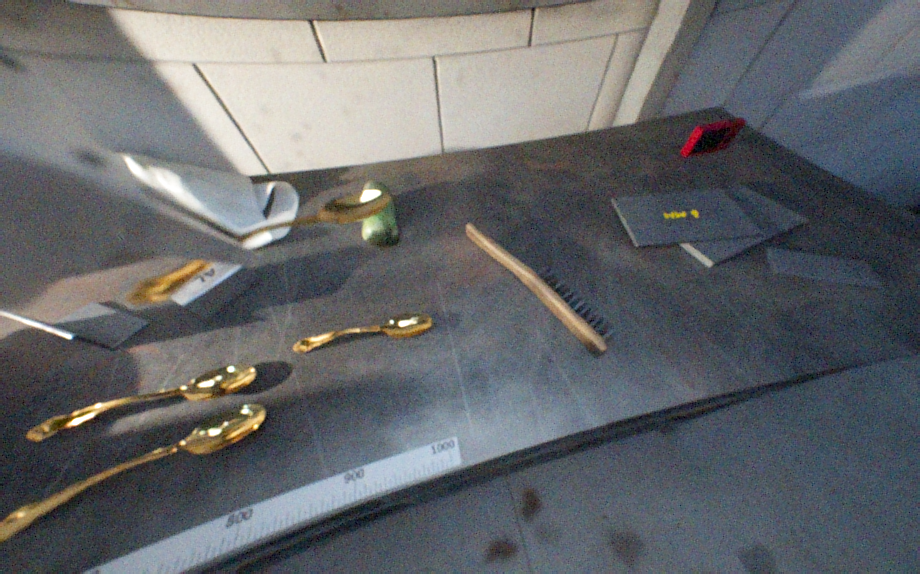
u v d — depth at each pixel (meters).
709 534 1.020
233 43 0.556
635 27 0.695
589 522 1.020
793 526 1.046
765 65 0.864
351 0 0.526
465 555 0.971
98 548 0.309
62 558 0.308
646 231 0.523
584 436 0.683
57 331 0.383
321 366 0.398
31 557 0.310
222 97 0.605
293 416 0.364
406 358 0.404
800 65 0.898
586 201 0.593
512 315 0.444
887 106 1.124
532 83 0.718
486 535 0.996
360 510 0.607
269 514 0.314
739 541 1.016
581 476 1.088
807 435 1.192
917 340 0.433
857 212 0.568
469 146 0.795
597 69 0.736
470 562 0.963
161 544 0.306
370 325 0.432
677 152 0.685
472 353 0.409
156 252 0.178
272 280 0.476
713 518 1.041
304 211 0.566
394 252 0.512
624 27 0.688
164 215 0.169
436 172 0.642
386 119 0.694
